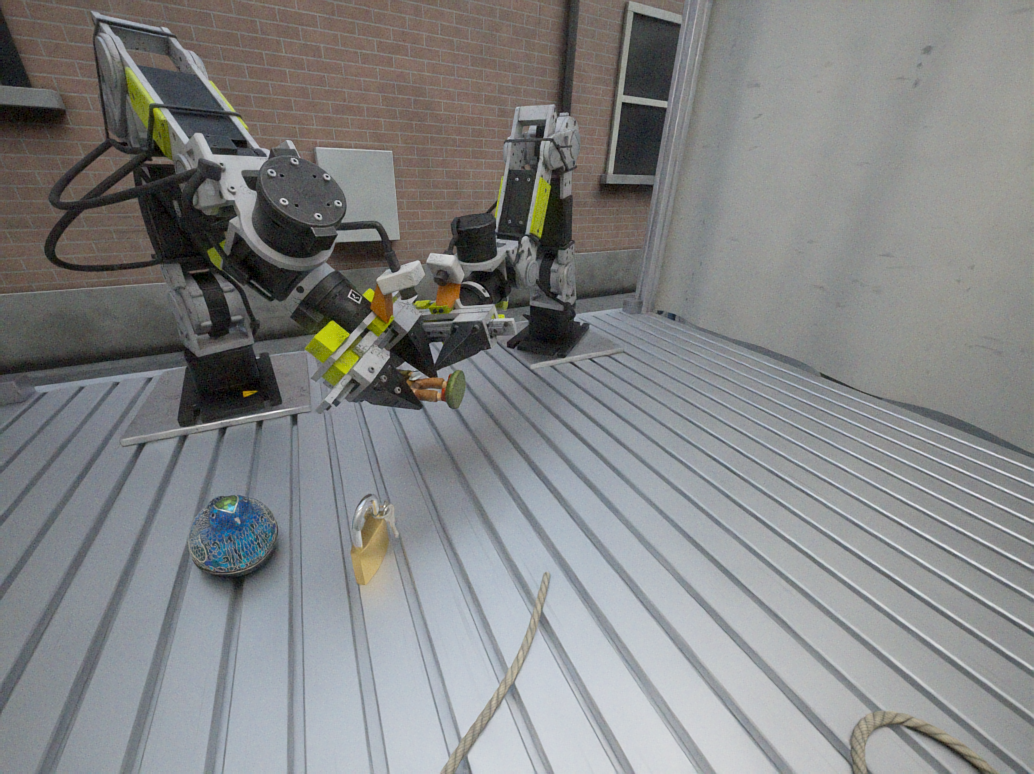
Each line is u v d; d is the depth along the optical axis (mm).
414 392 426
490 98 3085
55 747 257
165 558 375
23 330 2397
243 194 323
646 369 777
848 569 380
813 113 732
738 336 934
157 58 2221
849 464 524
